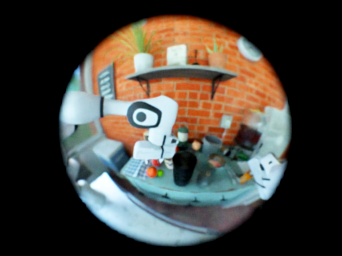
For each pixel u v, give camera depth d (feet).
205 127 1.924
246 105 1.369
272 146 0.925
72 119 0.248
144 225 0.591
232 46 0.731
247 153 1.544
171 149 1.072
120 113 0.781
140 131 2.404
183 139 1.762
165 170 1.332
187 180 0.891
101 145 2.266
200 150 1.902
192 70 0.975
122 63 1.341
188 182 0.985
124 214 0.682
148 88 1.662
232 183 0.911
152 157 0.966
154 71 1.014
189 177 0.863
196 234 0.459
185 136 1.736
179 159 1.083
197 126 1.955
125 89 1.766
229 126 1.693
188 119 1.913
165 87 1.616
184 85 1.525
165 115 0.716
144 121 0.605
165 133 0.802
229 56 0.915
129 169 1.243
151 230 0.524
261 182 0.373
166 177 1.184
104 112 0.599
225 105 1.538
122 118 2.297
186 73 1.151
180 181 0.890
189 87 1.527
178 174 0.814
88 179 1.607
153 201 2.311
